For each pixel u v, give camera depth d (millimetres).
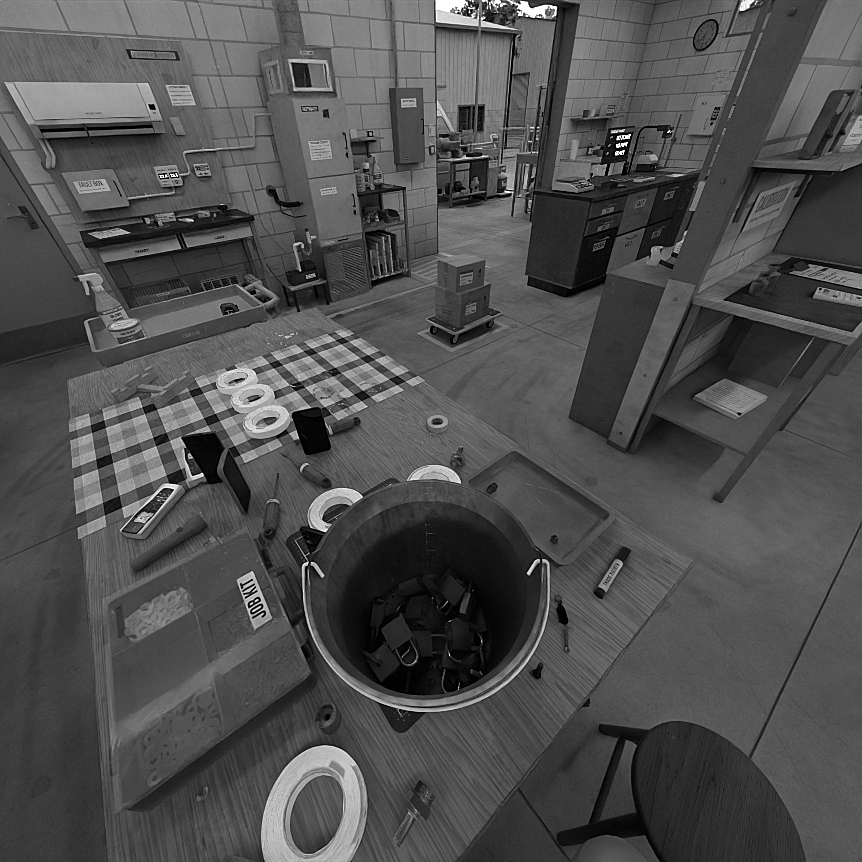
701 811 746
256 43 3133
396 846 485
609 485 1966
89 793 1126
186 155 3159
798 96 1256
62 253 3046
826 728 1186
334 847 470
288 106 3035
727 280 1688
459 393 2651
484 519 623
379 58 3724
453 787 525
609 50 5430
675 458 2099
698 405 1944
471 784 527
